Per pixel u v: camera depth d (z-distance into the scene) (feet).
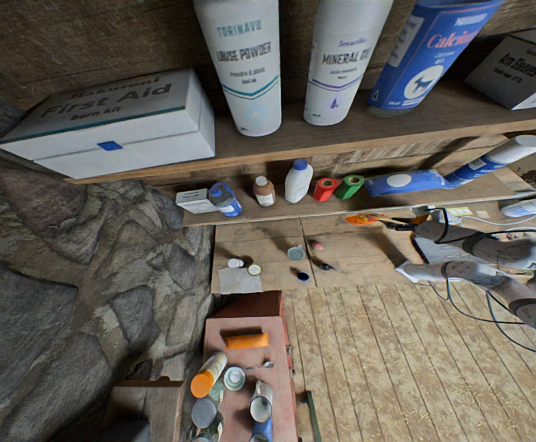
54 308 1.007
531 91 0.660
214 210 1.956
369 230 3.058
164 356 1.824
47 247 1.045
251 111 0.705
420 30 0.524
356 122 0.816
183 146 0.733
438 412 3.606
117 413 1.109
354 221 2.319
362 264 2.770
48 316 0.978
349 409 3.792
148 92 0.695
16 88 0.868
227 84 0.621
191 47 0.753
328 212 1.775
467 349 4.050
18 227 0.949
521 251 0.863
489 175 1.743
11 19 0.640
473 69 0.915
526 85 0.671
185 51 0.766
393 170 1.927
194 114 0.653
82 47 0.730
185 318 2.202
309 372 4.199
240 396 2.094
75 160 0.739
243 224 3.471
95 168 0.803
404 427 3.562
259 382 2.032
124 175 0.888
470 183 1.723
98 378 1.173
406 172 1.576
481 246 1.020
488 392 3.662
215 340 2.433
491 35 0.778
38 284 0.980
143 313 1.613
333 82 0.625
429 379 3.874
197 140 0.710
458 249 2.691
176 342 2.009
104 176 0.886
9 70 0.793
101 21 0.660
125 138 0.658
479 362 3.912
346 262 2.819
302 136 0.814
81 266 1.214
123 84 0.789
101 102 0.705
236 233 3.381
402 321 4.484
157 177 1.169
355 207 1.750
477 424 3.461
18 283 0.902
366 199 1.783
